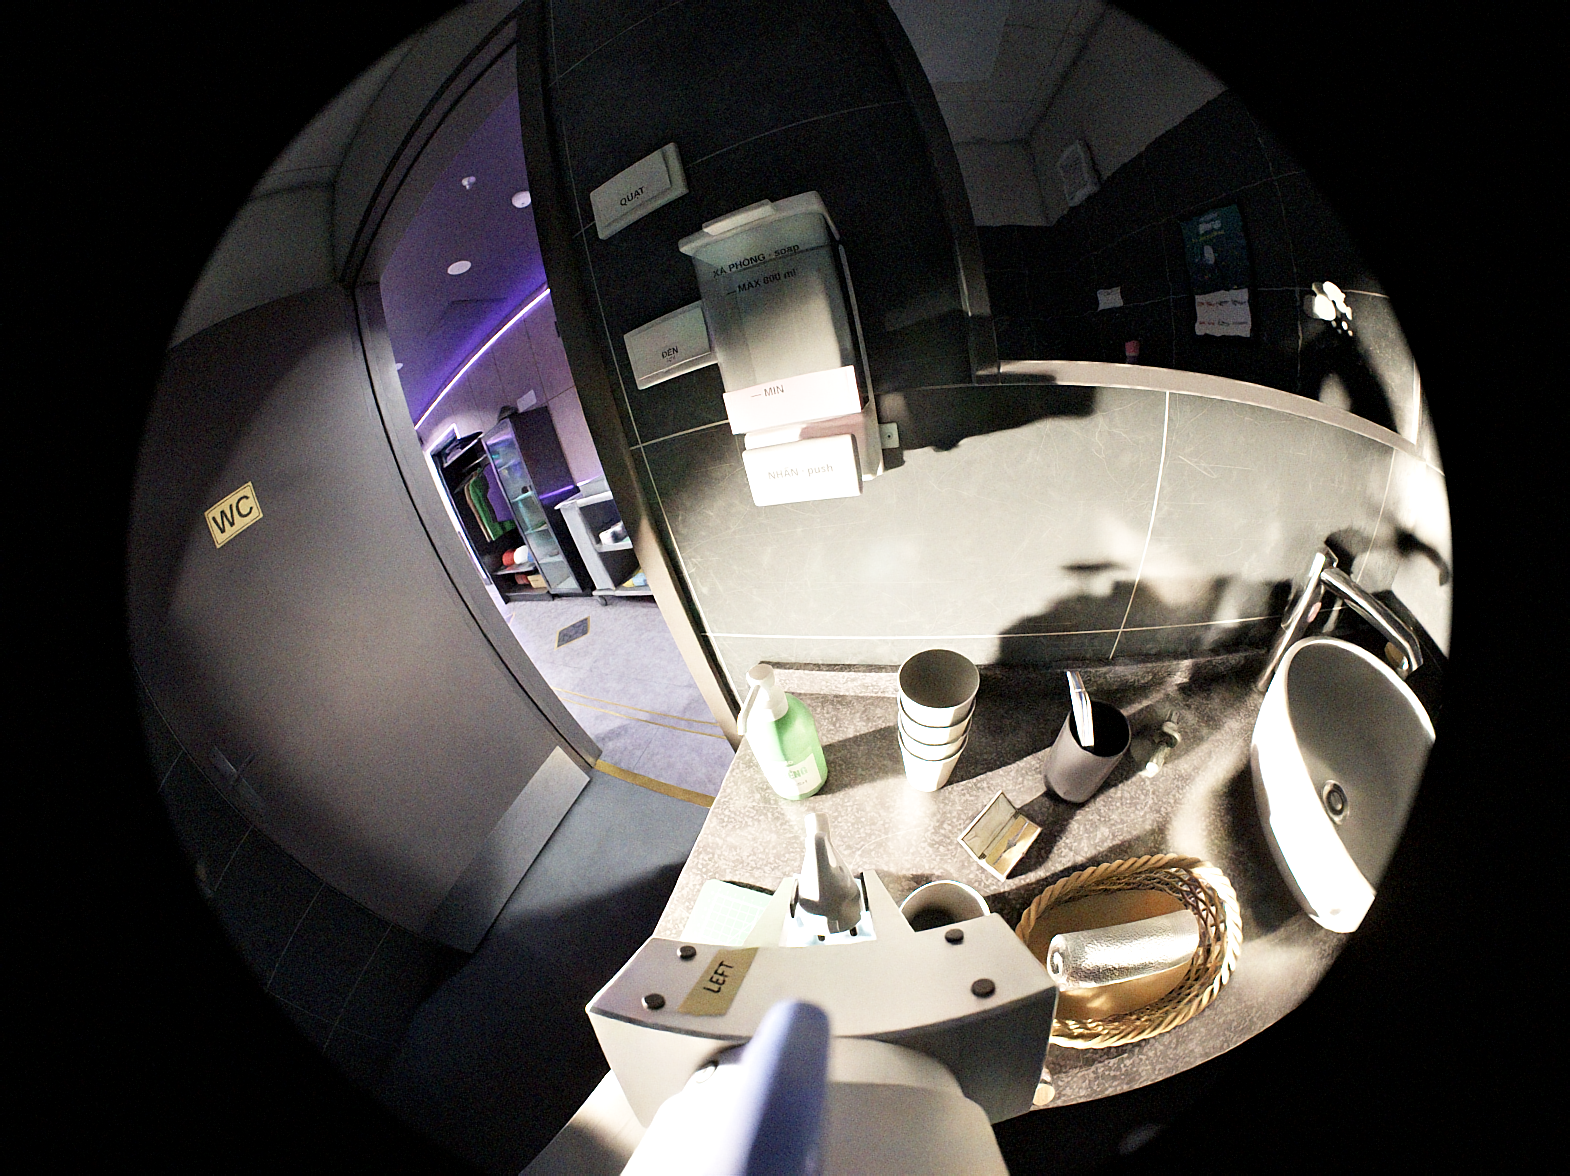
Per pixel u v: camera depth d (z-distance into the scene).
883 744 0.436
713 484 0.417
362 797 0.472
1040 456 0.293
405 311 1.121
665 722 1.589
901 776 0.390
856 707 0.500
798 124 0.170
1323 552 0.132
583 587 2.926
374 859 0.434
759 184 0.217
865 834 0.337
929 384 0.293
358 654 0.554
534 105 0.137
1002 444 0.300
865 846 0.325
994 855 0.272
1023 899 0.223
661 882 0.925
